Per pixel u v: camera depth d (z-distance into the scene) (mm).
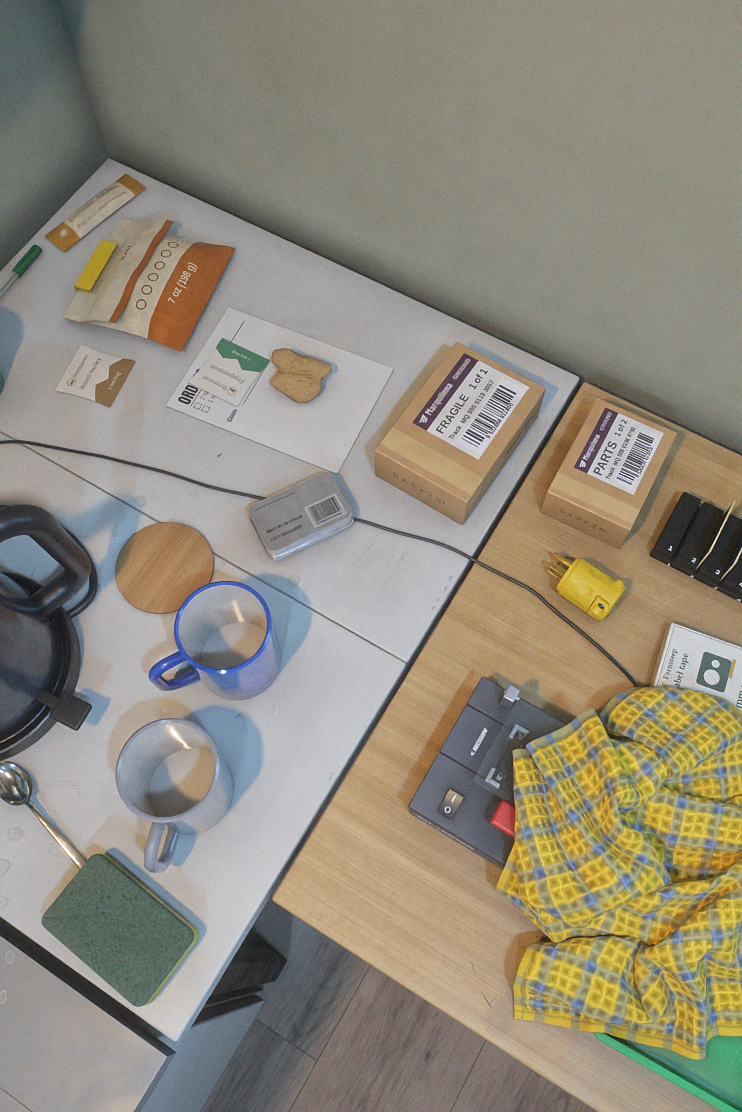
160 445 947
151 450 945
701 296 815
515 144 787
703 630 859
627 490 869
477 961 748
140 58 955
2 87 944
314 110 882
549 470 929
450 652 854
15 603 761
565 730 756
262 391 970
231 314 1011
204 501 921
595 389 967
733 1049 717
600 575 844
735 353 849
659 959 694
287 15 803
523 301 949
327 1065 1510
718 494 916
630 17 640
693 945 688
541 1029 727
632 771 740
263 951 1421
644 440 890
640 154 728
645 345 905
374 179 917
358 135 879
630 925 715
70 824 796
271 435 948
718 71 638
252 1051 1519
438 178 869
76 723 790
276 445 944
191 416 961
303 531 879
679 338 872
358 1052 1517
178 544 896
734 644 853
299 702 837
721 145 683
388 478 916
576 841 705
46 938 759
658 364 917
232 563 895
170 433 953
